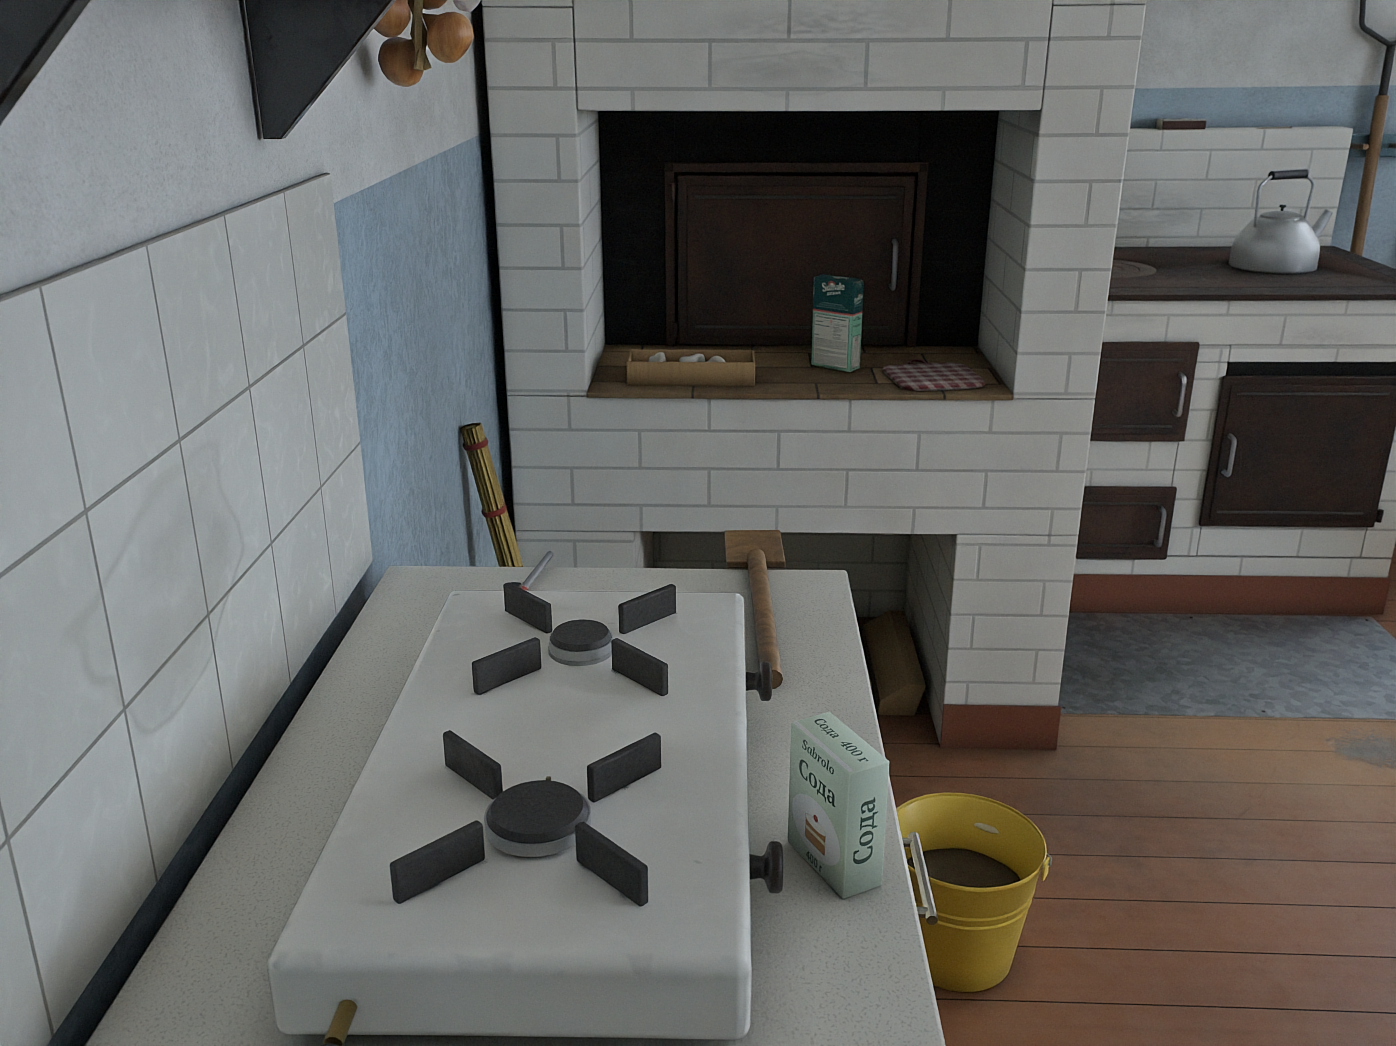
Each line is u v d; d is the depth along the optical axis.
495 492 2.047
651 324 2.620
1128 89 2.099
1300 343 2.907
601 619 1.203
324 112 1.344
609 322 2.621
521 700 1.061
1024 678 2.514
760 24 2.075
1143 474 3.033
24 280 0.781
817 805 0.946
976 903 1.838
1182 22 3.326
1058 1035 1.856
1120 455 3.017
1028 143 2.203
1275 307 2.877
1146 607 3.157
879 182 2.483
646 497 2.389
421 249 1.762
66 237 0.829
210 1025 0.826
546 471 2.375
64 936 0.821
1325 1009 1.911
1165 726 2.655
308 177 1.293
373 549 1.535
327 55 1.127
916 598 2.908
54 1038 0.827
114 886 0.885
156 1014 0.835
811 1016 0.830
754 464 2.359
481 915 0.809
